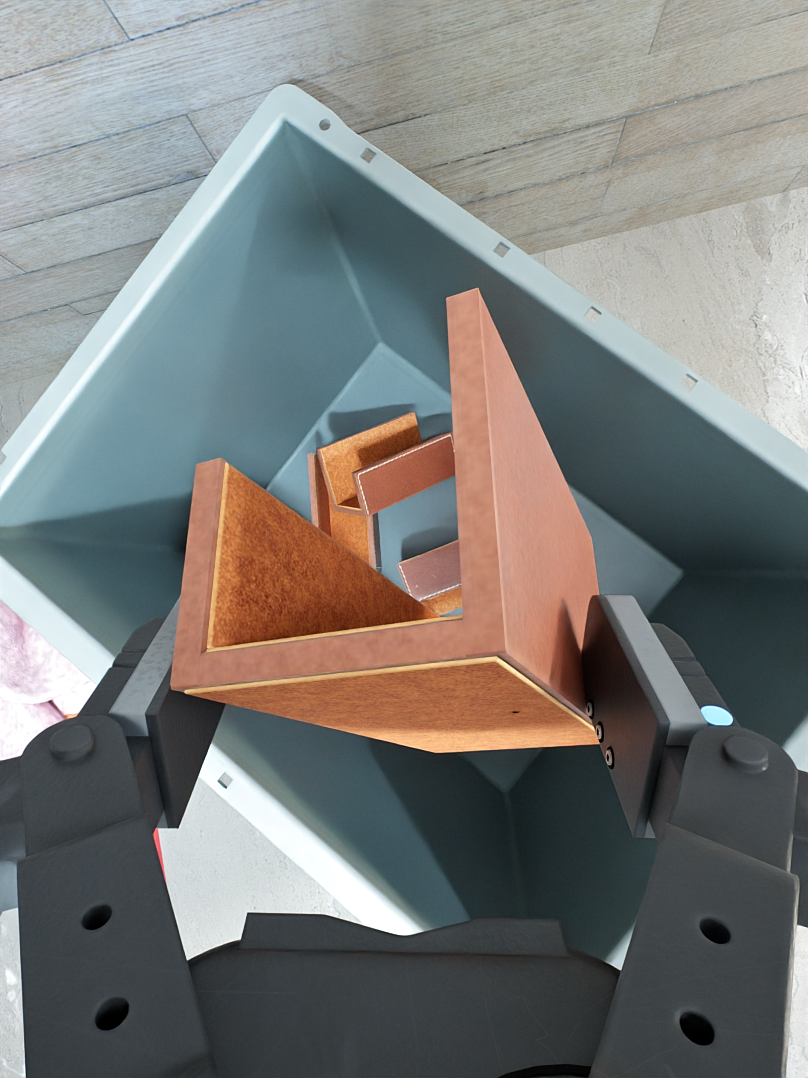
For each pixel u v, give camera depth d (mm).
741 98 462
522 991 59
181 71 349
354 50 357
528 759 601
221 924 642
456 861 405
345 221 410
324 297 493
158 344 374
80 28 314
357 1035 55
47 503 385
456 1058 54
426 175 480
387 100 399
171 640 107
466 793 530
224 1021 56
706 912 59
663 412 333
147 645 113
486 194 519
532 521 107
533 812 509
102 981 53
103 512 439
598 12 364
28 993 53
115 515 454
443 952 63
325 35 344
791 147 536
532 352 385
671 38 393
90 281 533
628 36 385
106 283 540
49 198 427
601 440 438
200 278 366
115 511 450
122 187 430
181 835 651
